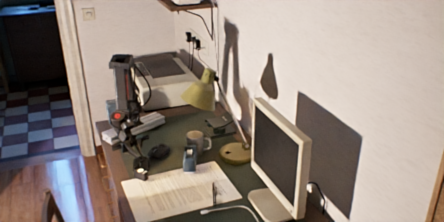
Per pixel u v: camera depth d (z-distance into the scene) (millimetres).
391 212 1335
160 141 2187
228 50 2368
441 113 1091
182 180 1885
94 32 3138
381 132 1315
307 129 1723
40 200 3015
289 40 1735
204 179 1890
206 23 2628
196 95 1800
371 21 1272
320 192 1647
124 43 3246
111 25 3158
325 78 1544
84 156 3519
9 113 4233
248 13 2049
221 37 2433
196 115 2440
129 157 2056
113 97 3396
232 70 2364
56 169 3356
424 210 1204
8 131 3908
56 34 4536
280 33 1794
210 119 2265
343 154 1521
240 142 2171
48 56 4602
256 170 1790
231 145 2095
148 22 3241
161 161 2023
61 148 3635
